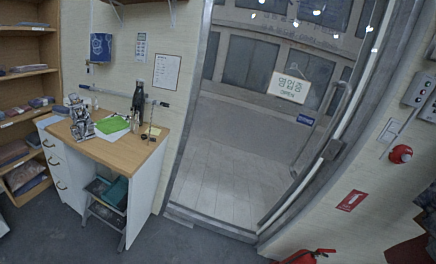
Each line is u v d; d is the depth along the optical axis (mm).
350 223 405
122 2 639
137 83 714
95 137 690
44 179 1266
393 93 214
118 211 782
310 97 474
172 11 588
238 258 820
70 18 885
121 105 947
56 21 916
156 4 609
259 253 812
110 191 900
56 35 967
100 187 923
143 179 668
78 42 930
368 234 341
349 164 382
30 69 914
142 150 632
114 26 760
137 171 561
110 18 750
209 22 574
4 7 741
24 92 1155
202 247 934
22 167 1146
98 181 968
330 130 415
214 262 818
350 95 331
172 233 1051
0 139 1049
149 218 1172
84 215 1027
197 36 588
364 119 327
